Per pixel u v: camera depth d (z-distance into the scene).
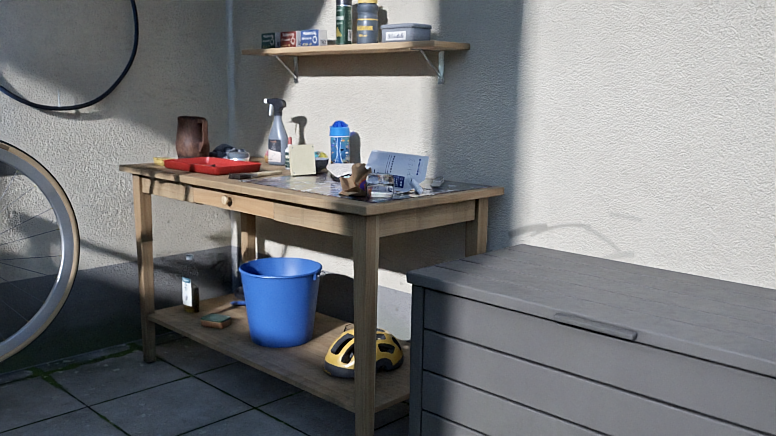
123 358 2.941
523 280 1.807
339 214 1.998
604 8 2.009
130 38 2.949
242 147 3.273
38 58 2.708
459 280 1.799
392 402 2.099
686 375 1.414
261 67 3.110
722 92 1.819
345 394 2.132
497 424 1.754
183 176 2.454
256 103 3.163
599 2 2.017
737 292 1.727
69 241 2.202
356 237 1.943
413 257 2.619
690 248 1.920
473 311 1.765
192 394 2.605
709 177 1.865
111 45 2.897
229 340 2.575
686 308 1.598
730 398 1.361
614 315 1.533
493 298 1.696
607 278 1.841
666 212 1.953
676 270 1.953
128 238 3.055
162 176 2.551
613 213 2.060
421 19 2.466
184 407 2.498
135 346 3.078
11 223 2.716
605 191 2.070
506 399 1.733
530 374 1.670
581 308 1.579
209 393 2.615
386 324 2.756
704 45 1.836
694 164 1.887
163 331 3.229
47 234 2.815
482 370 1.767
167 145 3.127
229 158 2.852
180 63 3.120
